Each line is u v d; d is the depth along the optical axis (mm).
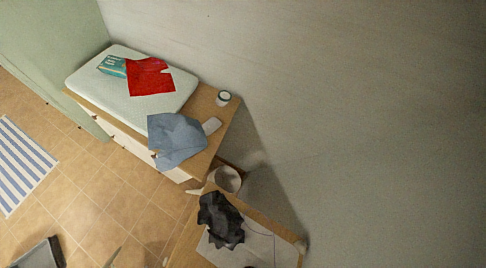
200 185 1278
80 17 640
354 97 405
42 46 572
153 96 584
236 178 1101
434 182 289
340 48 345
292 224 580
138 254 1038
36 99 1782
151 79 628
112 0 624
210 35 512
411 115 353
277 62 457
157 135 506
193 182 1291
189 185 1278
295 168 737
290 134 657
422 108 330
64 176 1315
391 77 326
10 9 438
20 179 1293
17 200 1205
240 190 1166
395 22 263
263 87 554
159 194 1242
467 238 219
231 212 510
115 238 1086
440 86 285
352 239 377
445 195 266
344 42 332
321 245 441
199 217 511
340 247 392
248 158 1053
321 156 626
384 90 352
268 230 499
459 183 256
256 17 397
